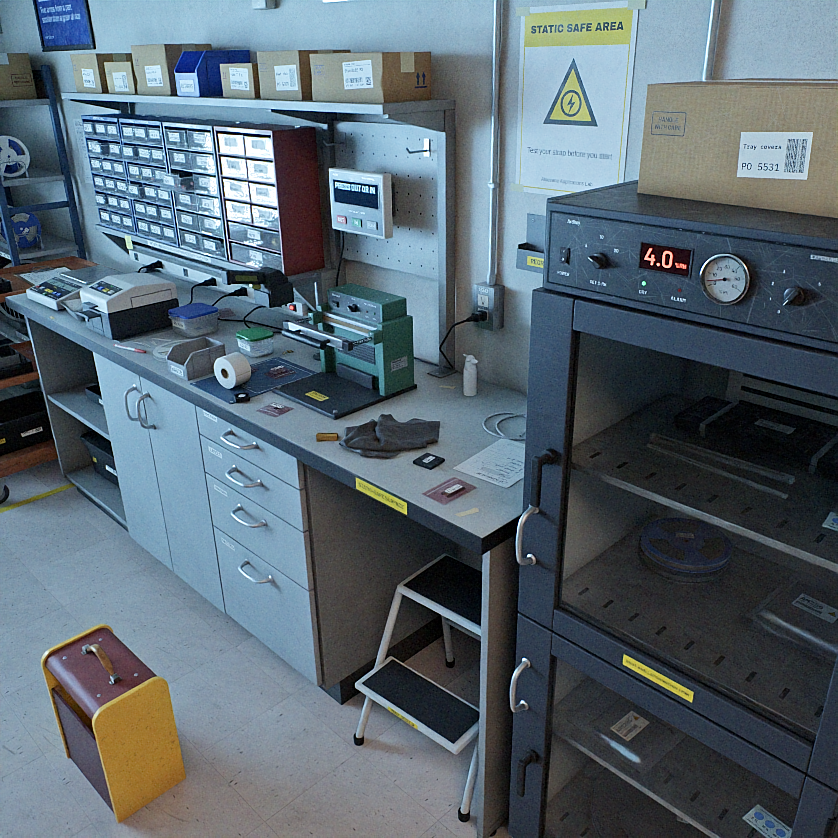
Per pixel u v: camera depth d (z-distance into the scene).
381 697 2.033
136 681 1.931
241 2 2.482
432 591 2.066
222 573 2.471
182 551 2.653
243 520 2.164
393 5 2.047
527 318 2.046
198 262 3.172
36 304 2.985
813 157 1.048
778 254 0.978
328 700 2.339
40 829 1.961
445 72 1.993
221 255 2.640
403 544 2.310
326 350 2.223
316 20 2.267
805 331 0.983
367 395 2.094
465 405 2.053
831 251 0.934
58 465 3.738
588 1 1.666
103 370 2.664
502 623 1.672
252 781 2.081
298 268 2.421
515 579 1.658
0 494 3.394
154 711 1.953
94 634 2.093
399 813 1.985
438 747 2.173
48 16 3.442
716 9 1.472
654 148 1.219
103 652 1.953
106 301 2.518
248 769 2.116
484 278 2.110
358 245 2.391
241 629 2.638
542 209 1.910
